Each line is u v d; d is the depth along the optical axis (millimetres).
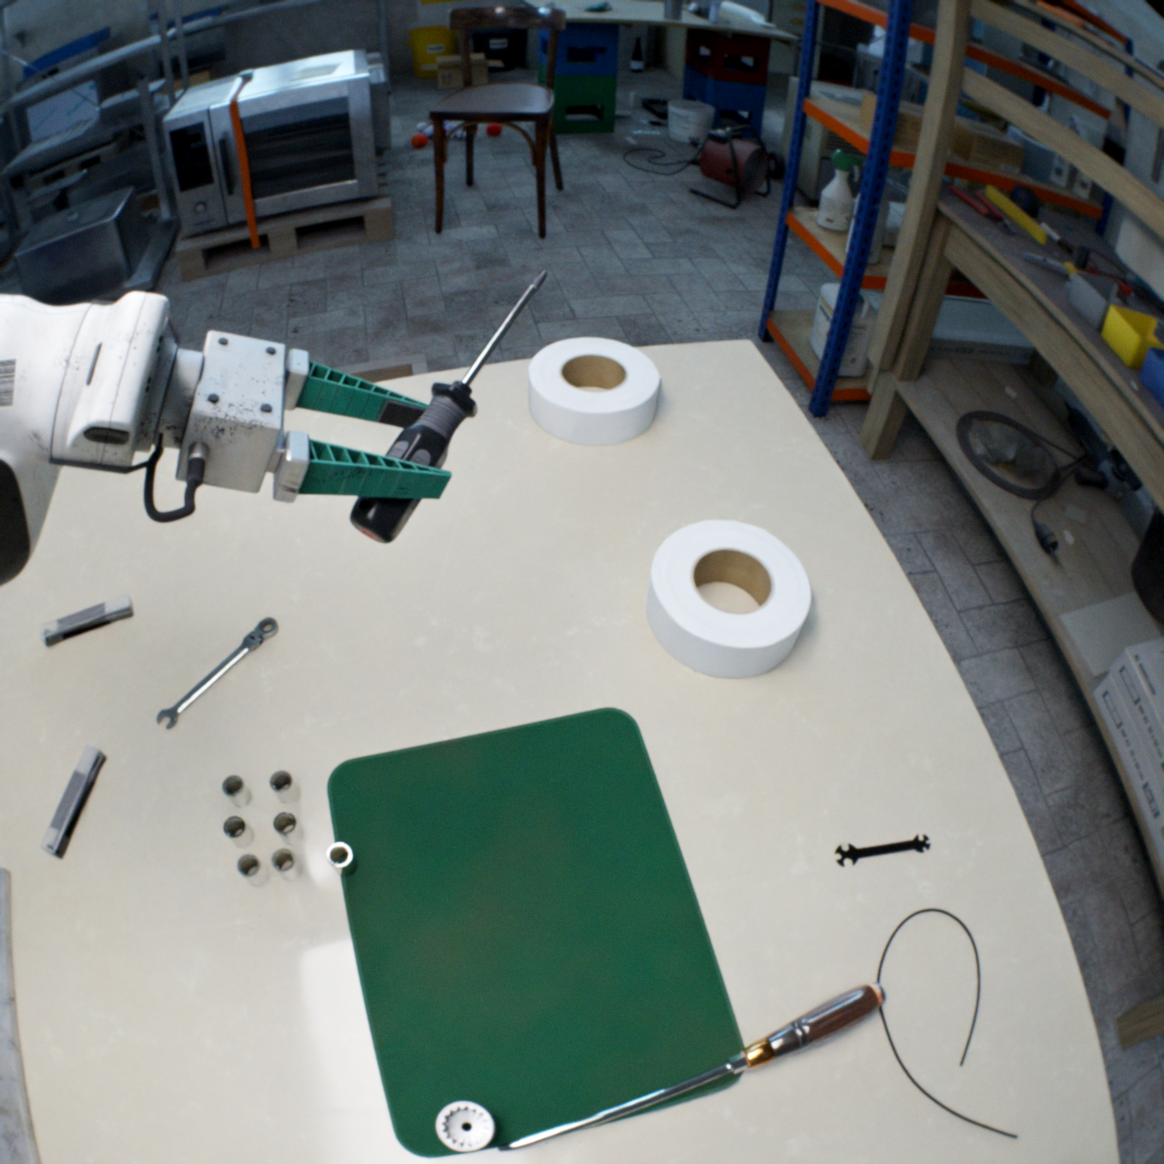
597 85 3137
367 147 2340
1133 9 1206
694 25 2709
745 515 898
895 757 727
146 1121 526
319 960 623
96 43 2952
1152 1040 1089
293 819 668
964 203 1347
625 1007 601
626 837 684
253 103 2068
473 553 863
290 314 2372
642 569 852
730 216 2813
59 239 2284
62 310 333
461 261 2536
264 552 866
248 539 878
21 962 595
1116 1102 1027
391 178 3023
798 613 755
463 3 3899
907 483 1946
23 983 583
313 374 456
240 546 872
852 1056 569
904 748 732
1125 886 1307
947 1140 512
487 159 3132
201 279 2566
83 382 329
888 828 686
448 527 884
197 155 2173
